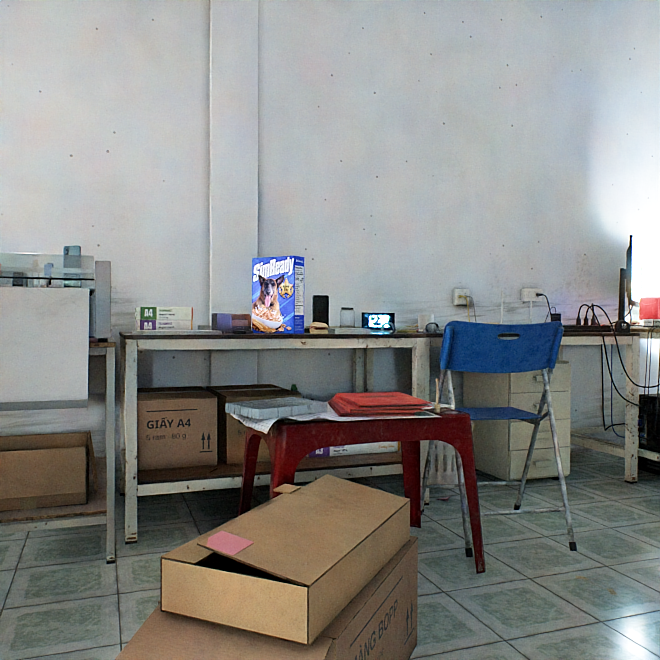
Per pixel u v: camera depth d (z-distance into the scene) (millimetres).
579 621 1686
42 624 1657
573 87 3817
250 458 2225
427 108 3488
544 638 1595
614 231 3939
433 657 1502
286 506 1358
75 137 2885
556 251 3794
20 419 2827
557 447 2308
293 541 1189
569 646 1556
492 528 2440
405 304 3461
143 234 2992
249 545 1143
